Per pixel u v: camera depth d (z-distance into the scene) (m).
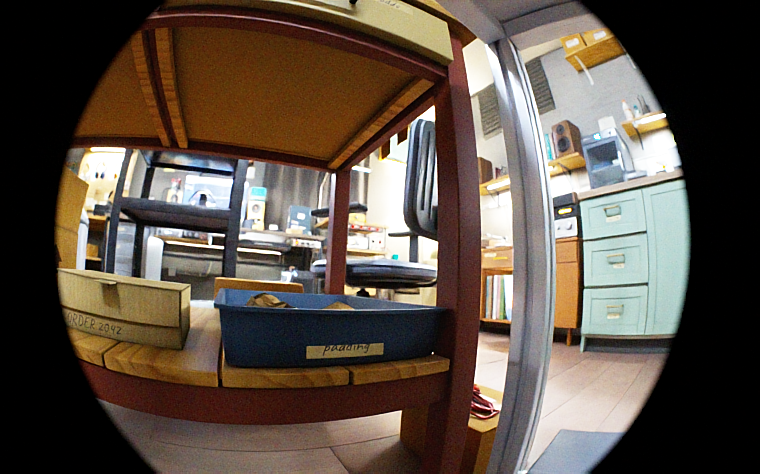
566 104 1.887
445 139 0.409
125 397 0.181
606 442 0.127
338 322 0.305
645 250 0.952
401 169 3.624
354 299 0.617
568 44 1.548
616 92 1.404
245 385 0.243
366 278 1.084
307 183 3.045
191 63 0.367
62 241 0.259
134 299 0.247
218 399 0.232
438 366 0.340
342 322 0.307
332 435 0.608
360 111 0.572
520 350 0.270
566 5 0.220
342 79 0.464
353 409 0.292
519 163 0.297
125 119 0.483
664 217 0.846
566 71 1.827
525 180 0.296
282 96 0.511
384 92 0.502
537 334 0.258
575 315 1.392
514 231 0.296
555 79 1.954
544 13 0.252
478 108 2.893
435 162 1.120
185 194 2.261
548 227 0.275
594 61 1.499
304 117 0.595
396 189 3.558
